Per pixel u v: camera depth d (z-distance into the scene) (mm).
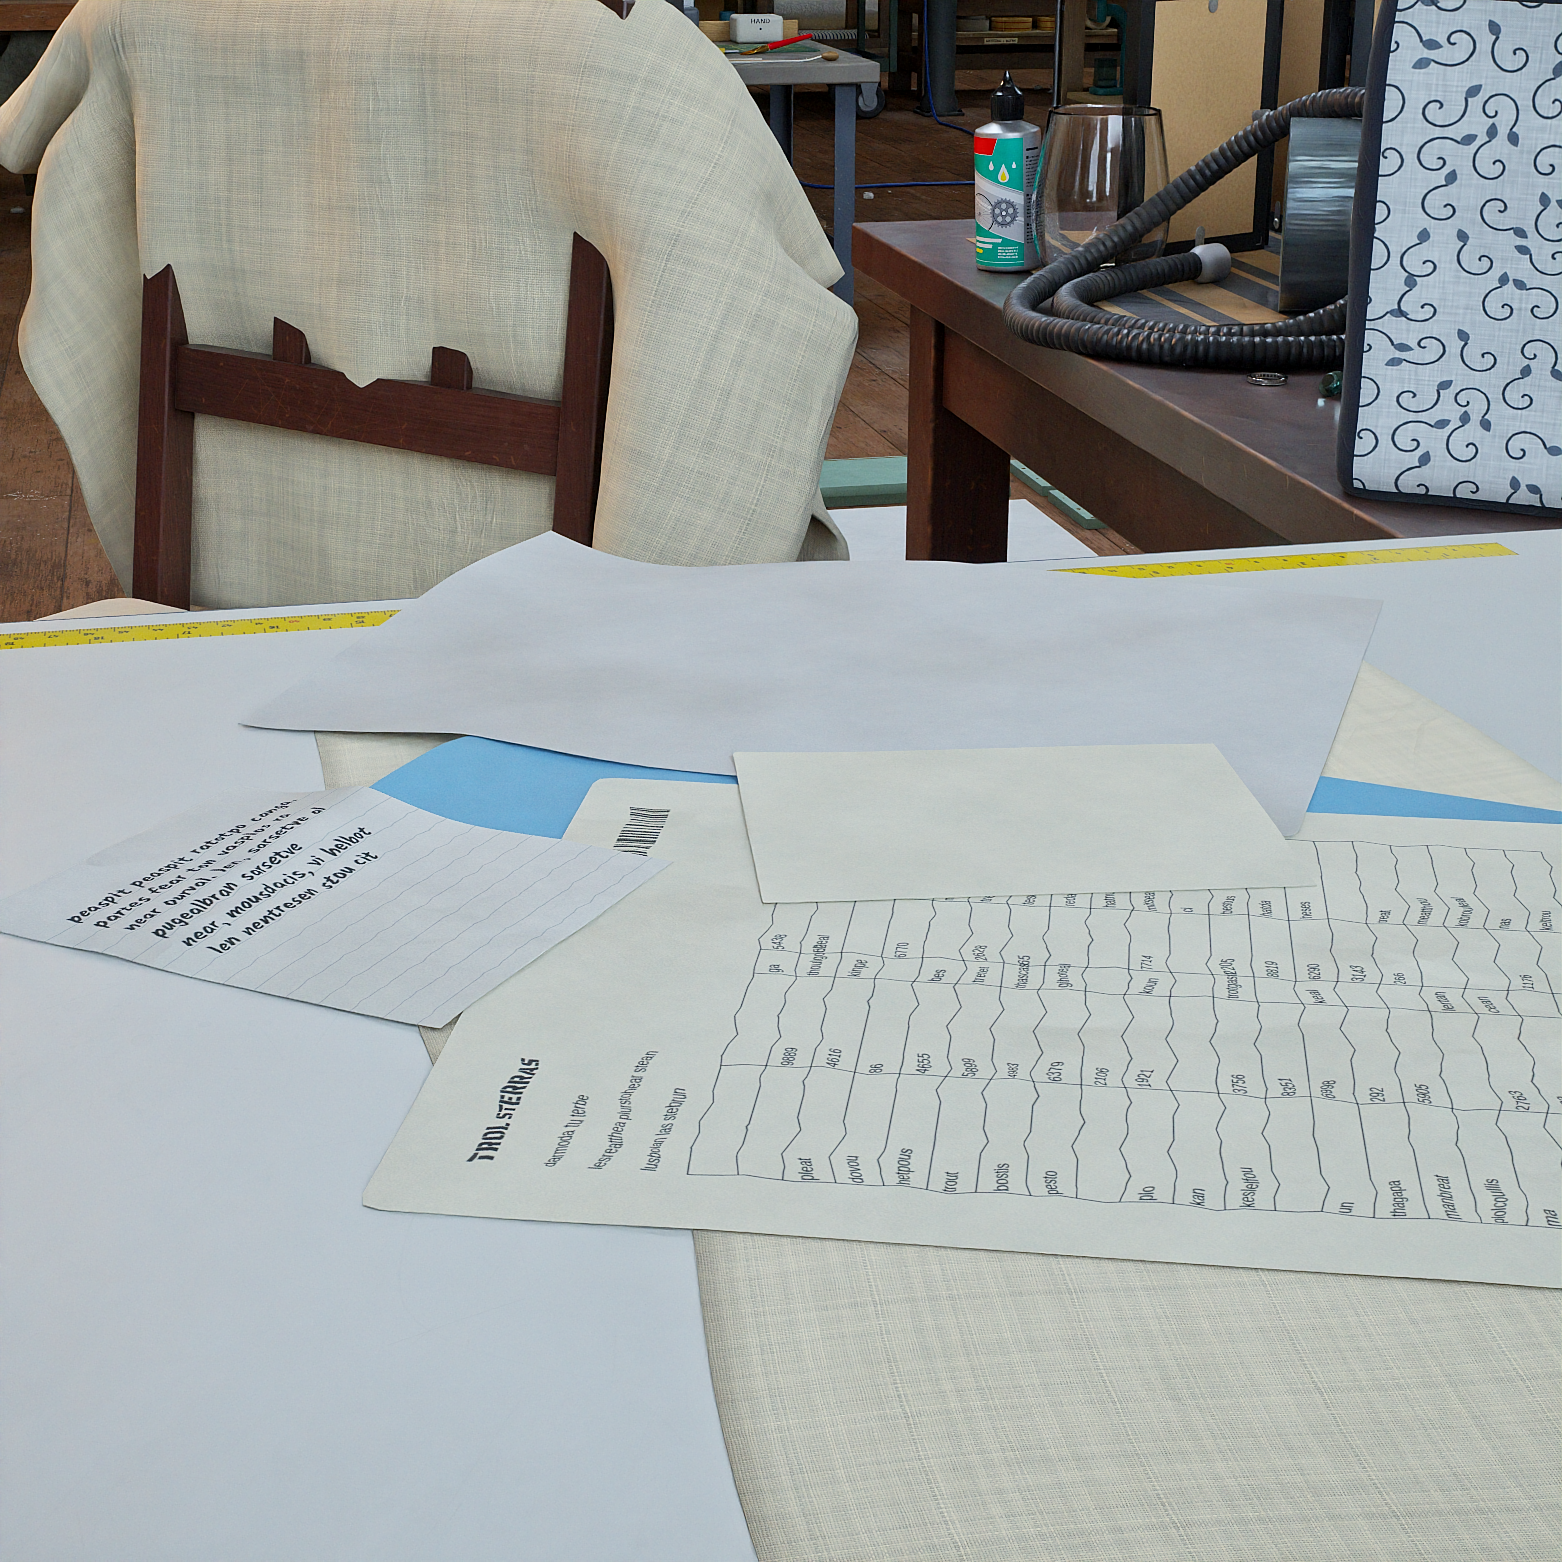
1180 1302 429
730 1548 369
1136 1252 443
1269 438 1251
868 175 7827
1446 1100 494
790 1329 421
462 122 1711
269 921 572
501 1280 436
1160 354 1409
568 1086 500
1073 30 8135
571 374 1695
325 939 564
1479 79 1068
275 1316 426
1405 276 1102
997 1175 467
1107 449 1542
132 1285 434
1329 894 588
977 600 811
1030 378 1538
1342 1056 512
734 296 1612
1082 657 755
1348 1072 505
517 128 1680
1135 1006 533
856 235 1898
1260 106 1751
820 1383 407
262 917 574
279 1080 505
